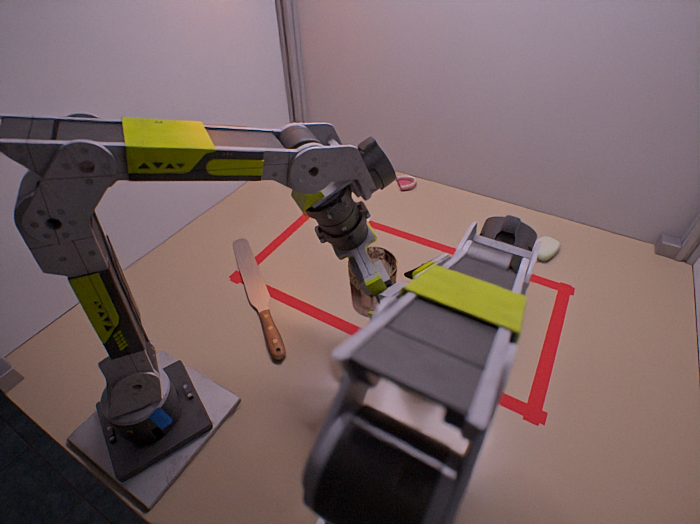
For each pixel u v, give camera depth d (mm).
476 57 876
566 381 671
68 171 320
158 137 356
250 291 823
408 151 1114
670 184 833
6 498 1284
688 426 610
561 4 741
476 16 826
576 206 967
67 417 633
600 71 775
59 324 772
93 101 703
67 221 345
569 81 813
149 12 734
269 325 745
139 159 339
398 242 940
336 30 1001
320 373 689
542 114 879
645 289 822
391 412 636
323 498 173
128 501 544
